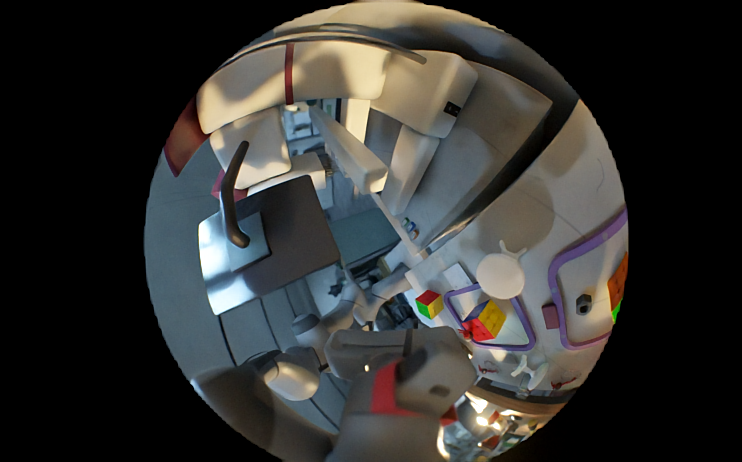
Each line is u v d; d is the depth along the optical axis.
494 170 0.193
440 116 0.167
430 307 0.316
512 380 0.152
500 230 0.155
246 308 1.188
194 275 0.487
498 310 0.183
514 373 0.114
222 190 0.085
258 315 1.383
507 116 0.117
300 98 0.137
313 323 0.329
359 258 1.645
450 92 0.124
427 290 0.378
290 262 0.148
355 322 4.026
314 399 1.146
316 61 0.083
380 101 0.222
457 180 0.274
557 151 0.052
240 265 0.114
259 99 0.089
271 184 0.251
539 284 0.115
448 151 0.257
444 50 0.125
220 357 0.370
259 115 0.120
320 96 0.154
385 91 0.194
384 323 4.218
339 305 0.546
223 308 0.091
